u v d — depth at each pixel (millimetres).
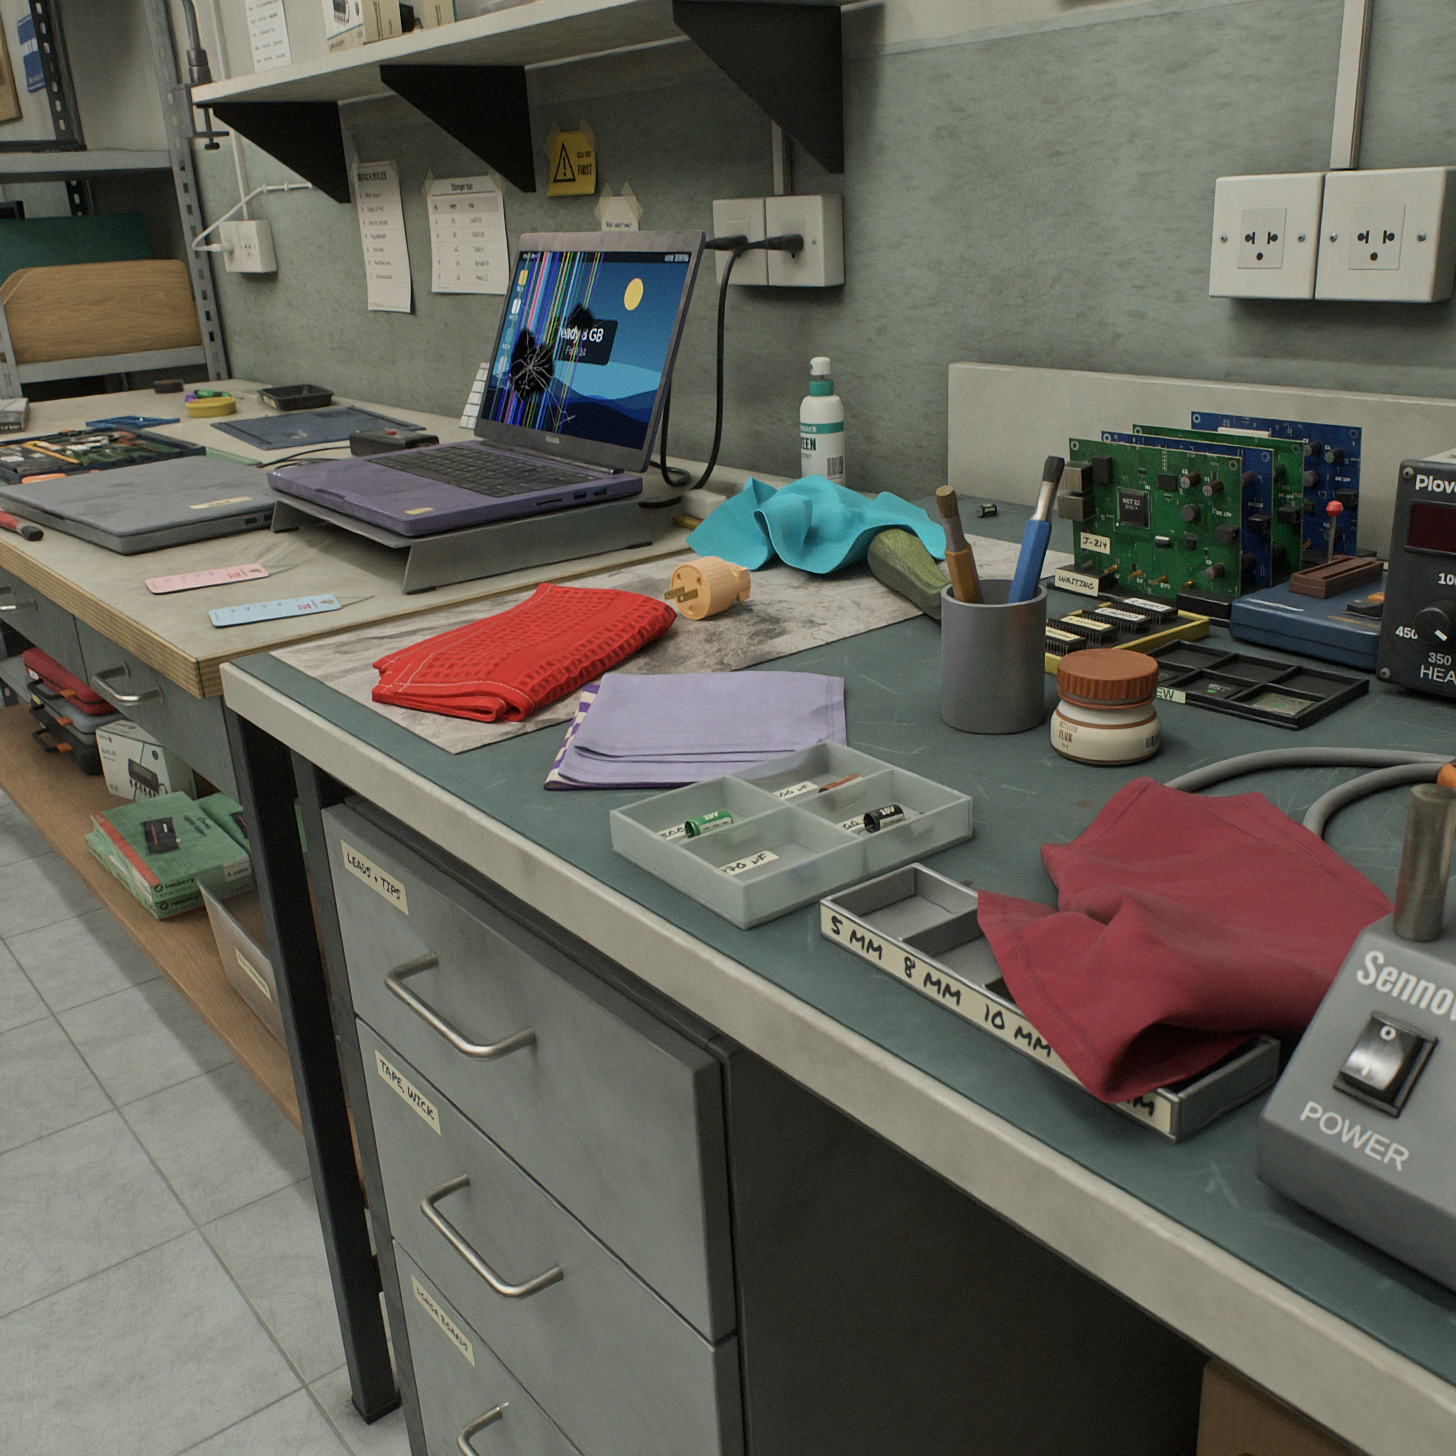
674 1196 677
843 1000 510
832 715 774
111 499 1473
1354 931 486
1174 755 706
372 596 1147
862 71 1320
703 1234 665
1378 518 1009
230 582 1221
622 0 1209
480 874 781
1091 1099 449
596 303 1346
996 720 740
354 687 867
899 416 1397
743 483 1363
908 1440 810
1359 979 389
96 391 3555
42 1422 1348
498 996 782
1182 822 598
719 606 960
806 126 1311
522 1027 767
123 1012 2040
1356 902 502
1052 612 946
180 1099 1831
